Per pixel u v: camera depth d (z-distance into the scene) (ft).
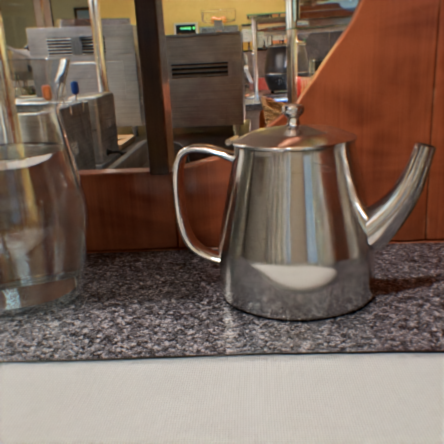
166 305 1.430
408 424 0.919
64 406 1.019
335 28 12.410
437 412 0.942
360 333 1.241
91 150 5.072
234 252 1.343
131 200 1.815
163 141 1.694
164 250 1.854
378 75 1.676
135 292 1.521
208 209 1.809
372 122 1.711
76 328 1.337
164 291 1.516
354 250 1.301
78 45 7.397
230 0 24.432
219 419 0.953
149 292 1.516
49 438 0.936
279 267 1.277
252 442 0.894
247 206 1.310
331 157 1.269
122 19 7.802
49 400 1.040
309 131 1.310
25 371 1.142
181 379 1.079
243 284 1.338
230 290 1.385
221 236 1.413
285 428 0.922
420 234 1.792
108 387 1.068
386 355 1.132
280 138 1.283
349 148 1.306
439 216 1.774
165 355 1.192
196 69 7.016
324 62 1.684
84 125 4.901
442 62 1.659
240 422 0.942
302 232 1.263
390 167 1.743
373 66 1.670
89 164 4.996
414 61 1.661
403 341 1.201
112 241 1.855
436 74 1.668
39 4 25.212
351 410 0.961
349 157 1.304
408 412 0.947
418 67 1.665
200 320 1.339
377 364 1.099
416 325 1.266
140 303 1.451
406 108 1.696
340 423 0.929
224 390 1.034
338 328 1.267
